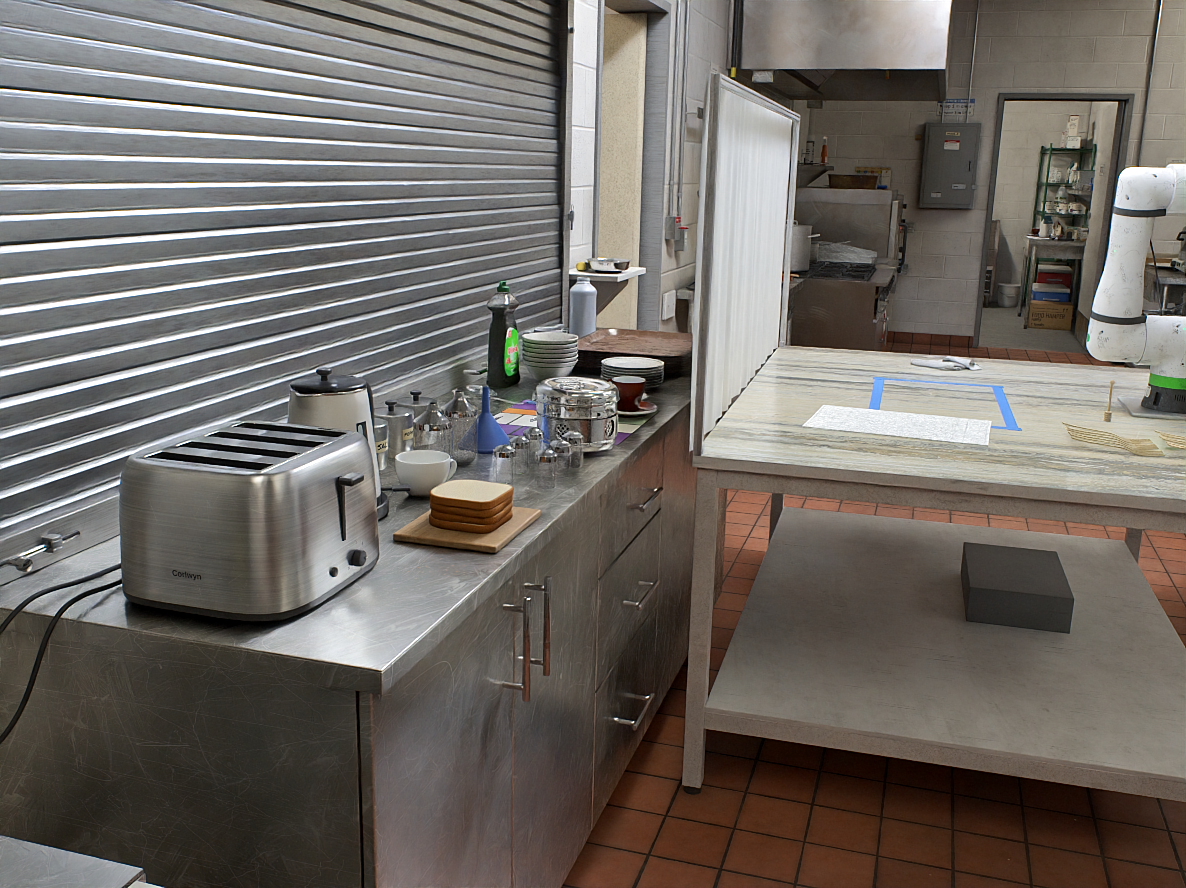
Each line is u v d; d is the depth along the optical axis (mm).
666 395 2867
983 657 2954
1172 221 9220
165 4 1748
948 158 9503
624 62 4836
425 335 2708
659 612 2785
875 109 9694
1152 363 3057
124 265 1699
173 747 1408
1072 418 2988
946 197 9576
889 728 2562
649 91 4884
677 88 5020
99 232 1646
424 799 1480
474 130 2923
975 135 9402
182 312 1834
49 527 1566
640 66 4821
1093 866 2461
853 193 7657
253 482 1356
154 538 1396
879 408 3051
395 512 1853
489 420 2269
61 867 974
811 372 3575
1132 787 2417
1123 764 2431
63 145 1564
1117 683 2822
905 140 9679
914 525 4053
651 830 2553
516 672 1789
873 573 3554
